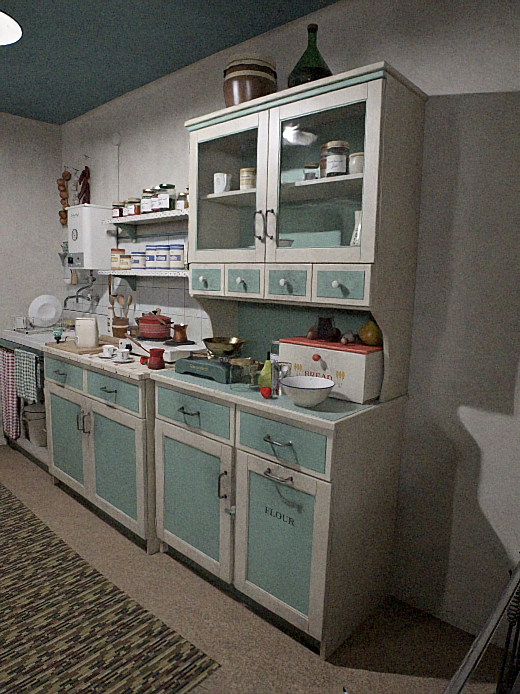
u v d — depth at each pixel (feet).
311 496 4.824
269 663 4.904
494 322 4.975
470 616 5.381
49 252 11.390
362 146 5.812
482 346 5.081
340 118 5.950
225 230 7.140
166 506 6.635
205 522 6.058
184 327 7.520
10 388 10.234
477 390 5.155
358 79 4.649
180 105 8.160
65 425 8.267
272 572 5.303
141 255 8.527
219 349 5.827
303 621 5.011
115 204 9.010
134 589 6.053
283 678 4.707
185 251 7.631
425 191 5.363
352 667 4.864
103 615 5.516
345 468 4.761
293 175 6.577
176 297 8.625
